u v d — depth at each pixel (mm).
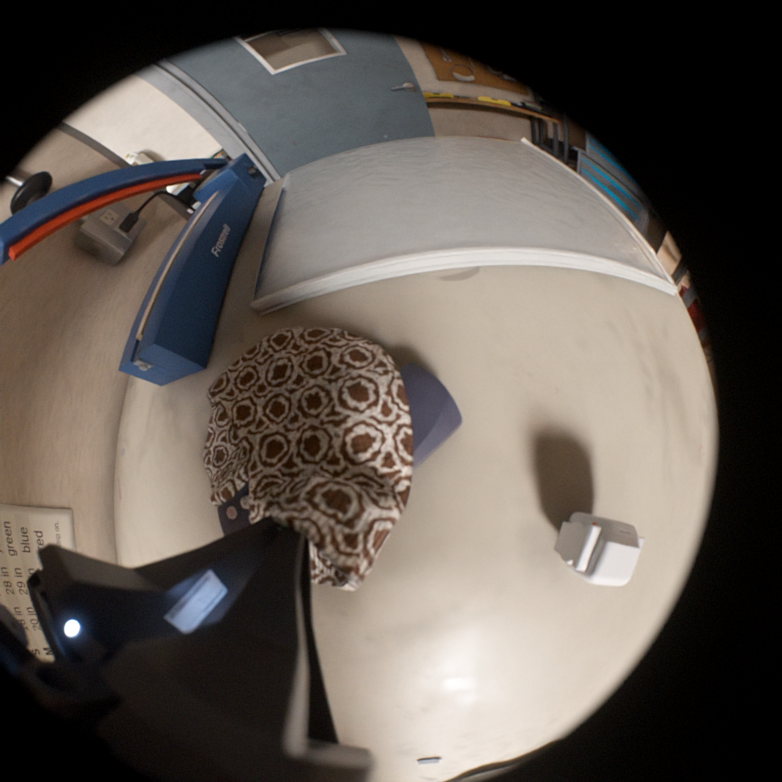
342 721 82
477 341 111
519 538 83
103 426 266
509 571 80
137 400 267
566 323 85
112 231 199
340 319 152
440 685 71
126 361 170
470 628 79
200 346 189
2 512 90
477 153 112
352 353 115
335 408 107
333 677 99
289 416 120
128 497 236
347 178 178
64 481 195
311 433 109
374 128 518
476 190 109
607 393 68
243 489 130
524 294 100
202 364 191
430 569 99
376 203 148
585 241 62
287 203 207
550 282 91
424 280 132
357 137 584
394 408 96
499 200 99
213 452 165
